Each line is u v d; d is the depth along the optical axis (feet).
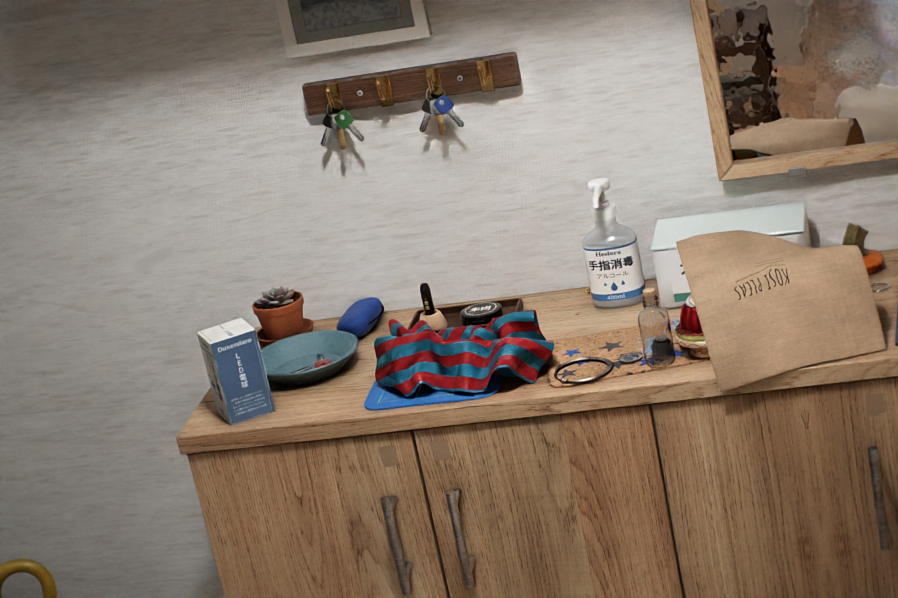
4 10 9.770
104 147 9.944
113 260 10.160
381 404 8.829
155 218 10.037
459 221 9.772
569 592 8.928
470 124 9.584
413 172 9.720
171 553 10.731
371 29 9.457
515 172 9.633
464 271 9.862
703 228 9.250
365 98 9.553
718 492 8.630
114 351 10.347
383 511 8.777
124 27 9.699
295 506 9.003
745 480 8.588
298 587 9.154
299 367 9.423
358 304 9.804
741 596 8.792
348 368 9.338
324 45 9.506
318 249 9.950
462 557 8.783
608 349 8.914
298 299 9.747
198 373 10.311
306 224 9.912
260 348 9.814
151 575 10.802
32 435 10.612
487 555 8.929
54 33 9.770
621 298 9.358
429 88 9.388
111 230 10.102
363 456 8.854
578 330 9.223
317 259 9.970
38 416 10.564
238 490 9.023
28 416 10.574
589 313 9.396
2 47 9.842
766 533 8.662
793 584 8.729
